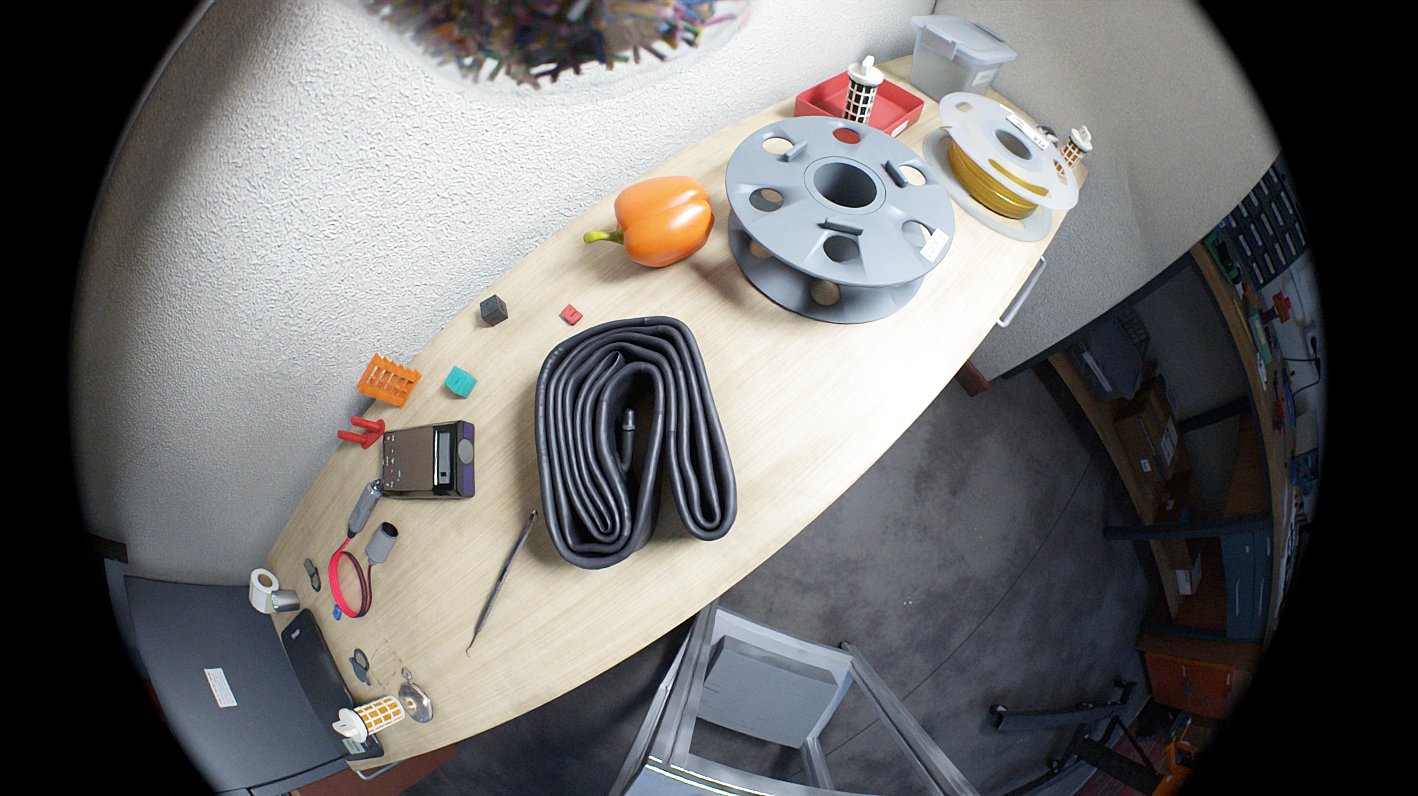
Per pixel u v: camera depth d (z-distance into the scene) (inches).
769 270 12.89
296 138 4.99
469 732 9.11
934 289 12.23
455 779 31.67
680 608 10.26
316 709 8.31
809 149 11.35
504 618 10.52
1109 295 17.89
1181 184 7.15
